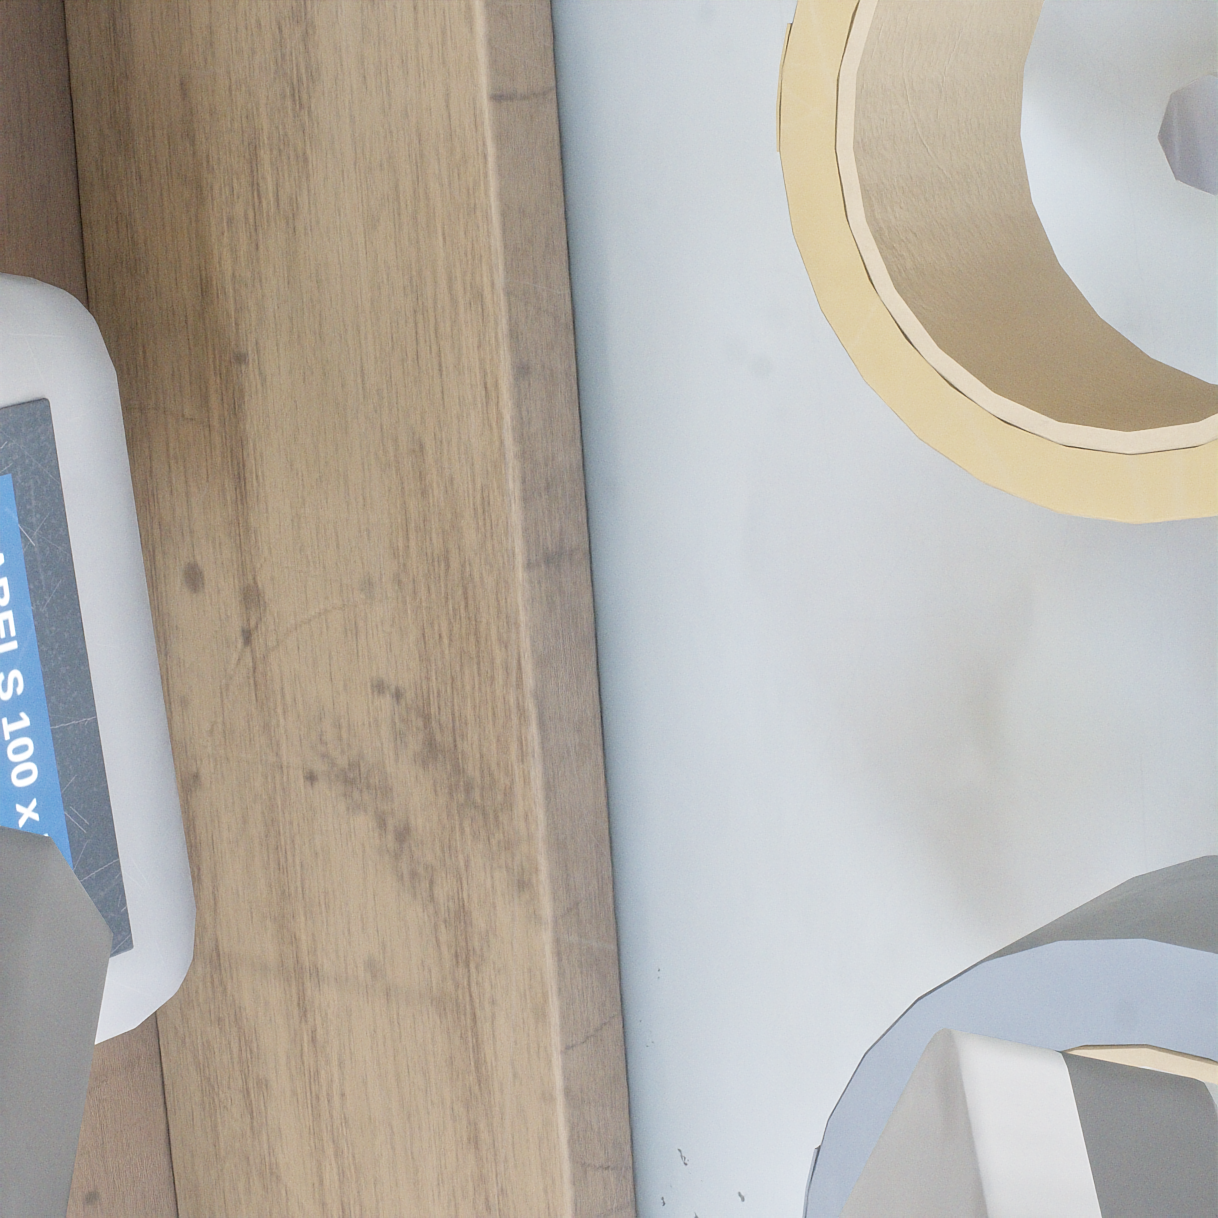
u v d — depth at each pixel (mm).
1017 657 544
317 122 592
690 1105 612
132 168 630
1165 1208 74
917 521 553
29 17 632
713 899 600
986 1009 420
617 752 610
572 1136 593
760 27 559
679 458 588
